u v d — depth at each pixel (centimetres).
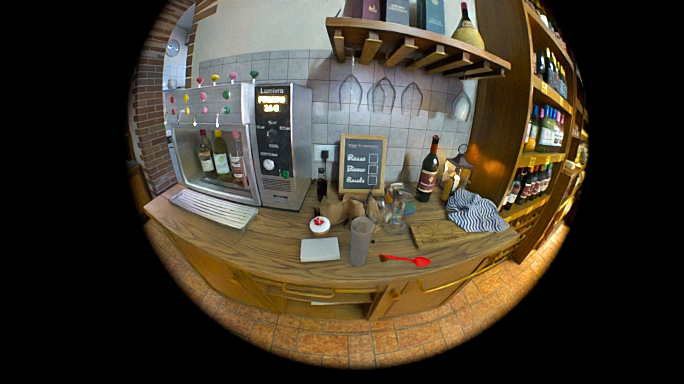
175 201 34.0
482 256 31.0
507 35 42.6
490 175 58.3
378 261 33.7
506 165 49.5
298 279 26.8
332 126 69.9
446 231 41.1
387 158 75.5
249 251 30.3
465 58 38.8
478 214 43.0
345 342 40.7
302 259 31.1
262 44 58.5
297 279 26.8
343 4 56.4
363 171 64.9
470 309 49.4
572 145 62.5
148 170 67.8
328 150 70.7
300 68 62.5
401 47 38.3
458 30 46.4
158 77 73.5
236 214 40.9
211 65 57.2
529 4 31.5
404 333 45.2
